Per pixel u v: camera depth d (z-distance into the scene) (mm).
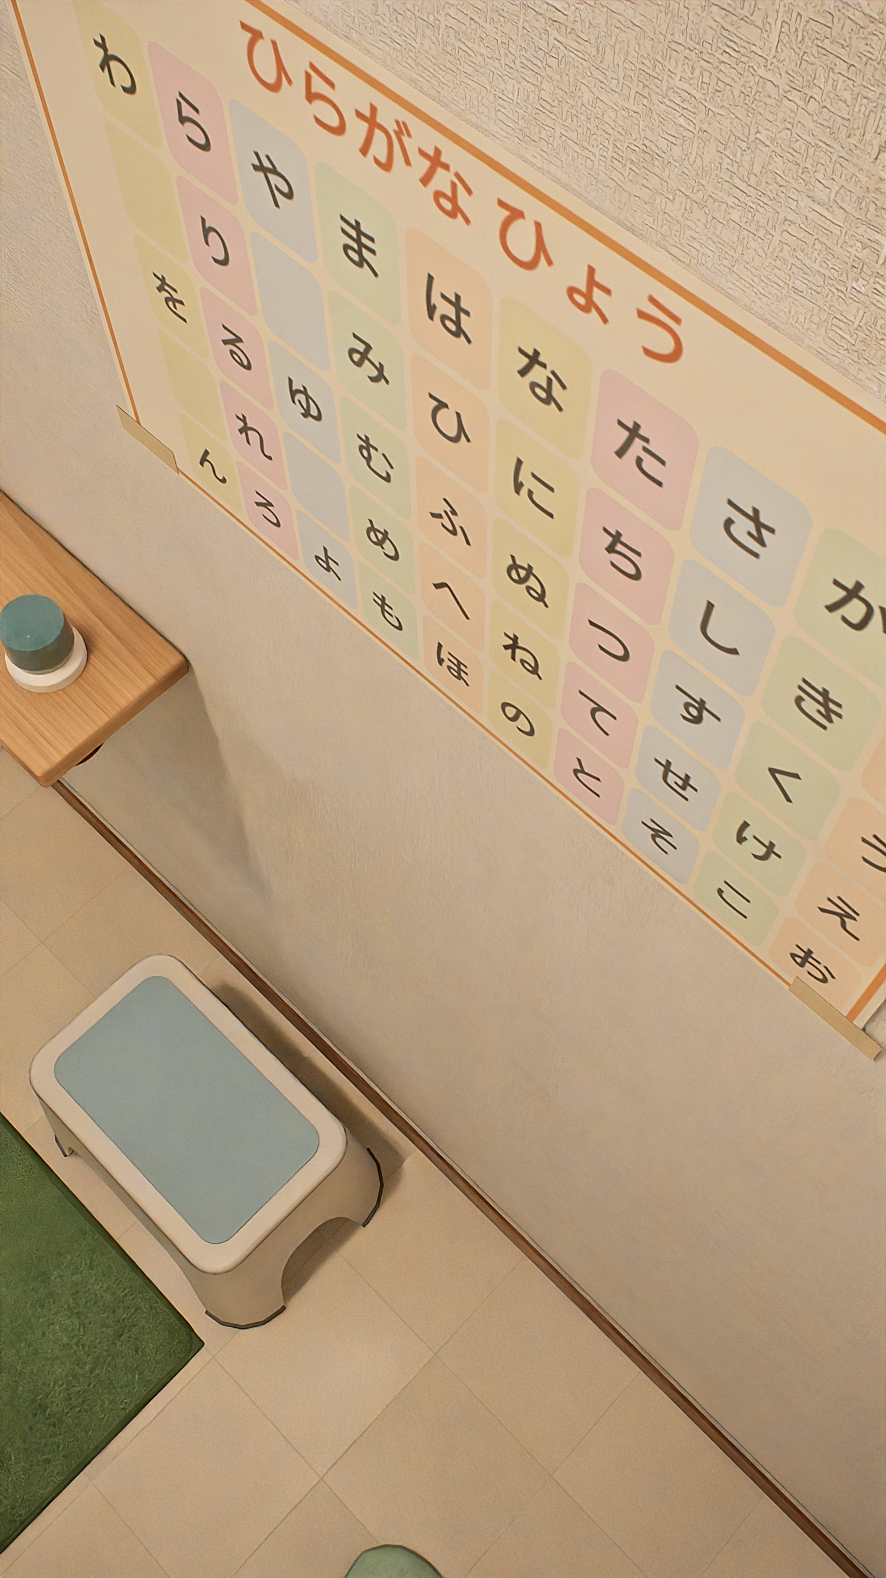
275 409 583
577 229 374
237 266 525
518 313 418
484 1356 1490
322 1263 1532
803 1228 804
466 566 552
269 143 454
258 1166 1371
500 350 437
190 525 763
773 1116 718
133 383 679
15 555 972
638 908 664
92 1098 1402
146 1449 1456
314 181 450
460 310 438
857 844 479
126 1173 1371
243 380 587
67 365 735
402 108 394
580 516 467
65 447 831
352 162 428
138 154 523
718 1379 1264
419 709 698
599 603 496
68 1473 1442
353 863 989
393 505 563
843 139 298
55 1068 1415
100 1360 1487
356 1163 1435
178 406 657
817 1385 1020
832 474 366
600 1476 1440
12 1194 1562
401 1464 1447
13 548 974
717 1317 1106
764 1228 858
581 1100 969
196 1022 1434
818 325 338
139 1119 1392
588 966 771
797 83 297
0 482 994
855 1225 738
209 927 1634
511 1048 1013
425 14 365
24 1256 1533
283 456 608
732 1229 910
